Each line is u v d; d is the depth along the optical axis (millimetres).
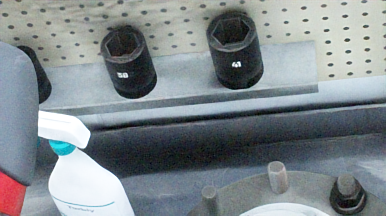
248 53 1379
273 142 1649
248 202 1399
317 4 1403
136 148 1663
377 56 1491
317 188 1393
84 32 1450
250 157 1643
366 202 1370
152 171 1658
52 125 1403
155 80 1457
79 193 1510
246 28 1395
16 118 820
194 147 1660
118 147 1661
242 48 1366
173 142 1649
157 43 1469
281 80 1432
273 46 1466
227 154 1653
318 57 1493
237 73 1403
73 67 1504
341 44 1470
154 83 1455
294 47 1459
